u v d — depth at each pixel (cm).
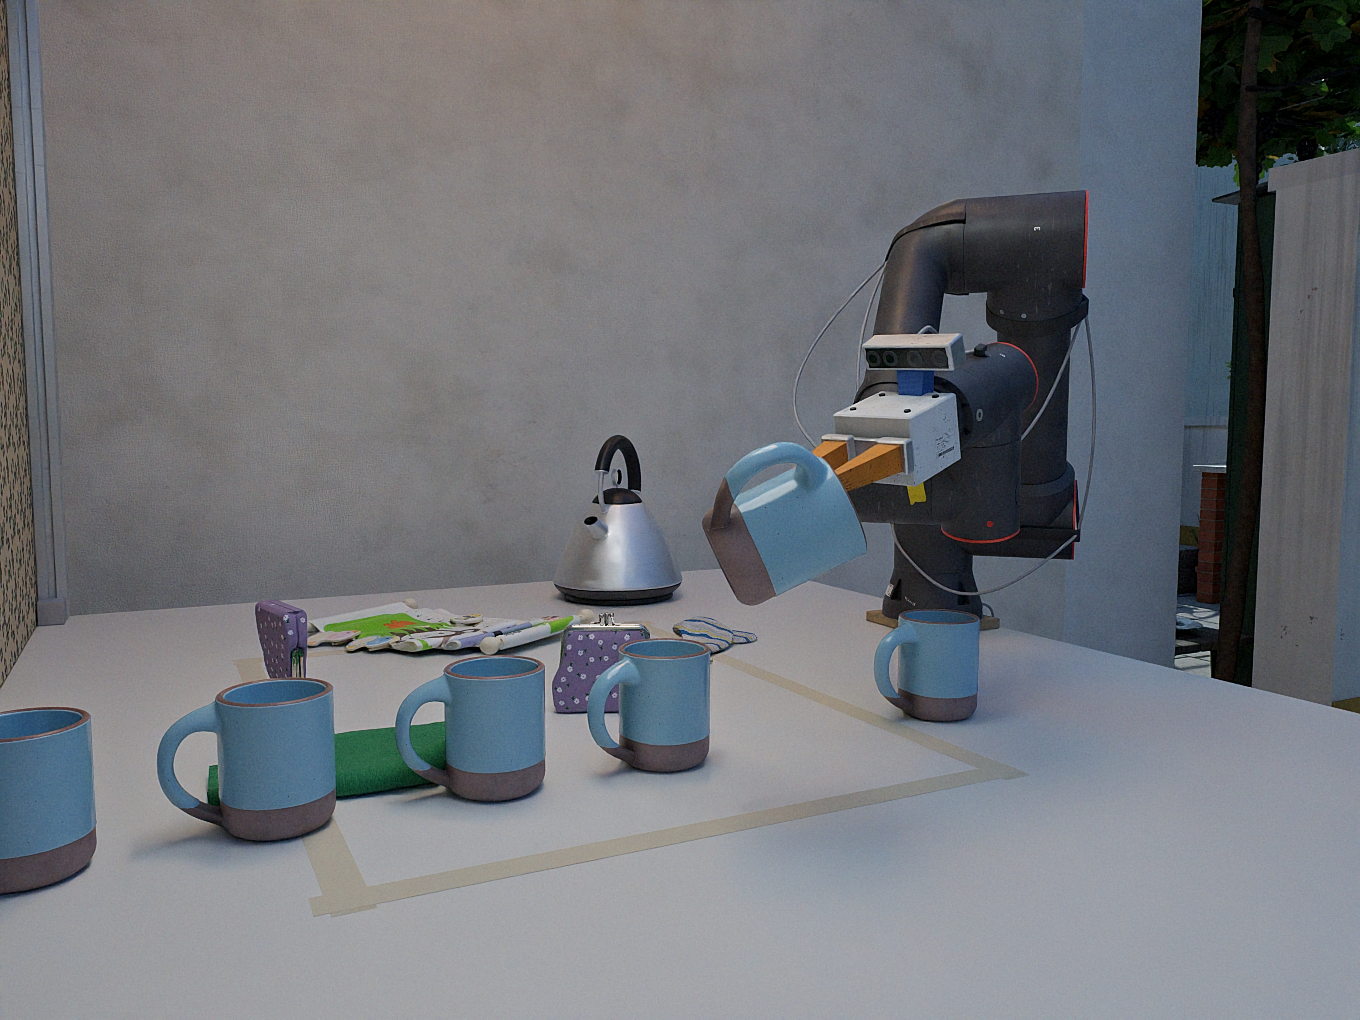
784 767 92.3
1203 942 61.3
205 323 187.5
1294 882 69.3
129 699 114.8
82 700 114.3
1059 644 143.7
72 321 178.5
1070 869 71.3
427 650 139.6
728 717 108.0
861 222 247.3
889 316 120.6
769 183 235.7
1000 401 97.2
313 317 195.5
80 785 69.6
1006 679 124.1
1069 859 72.9
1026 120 266.9
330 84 193.6
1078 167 275.8
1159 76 286.2
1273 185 274.2
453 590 189.5
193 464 188.5
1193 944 61.0
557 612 167.6
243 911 65.0
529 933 62.3
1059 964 58.7
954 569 151.5
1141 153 285.5
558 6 211.2
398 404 203.6
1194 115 293.3
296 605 173.8
